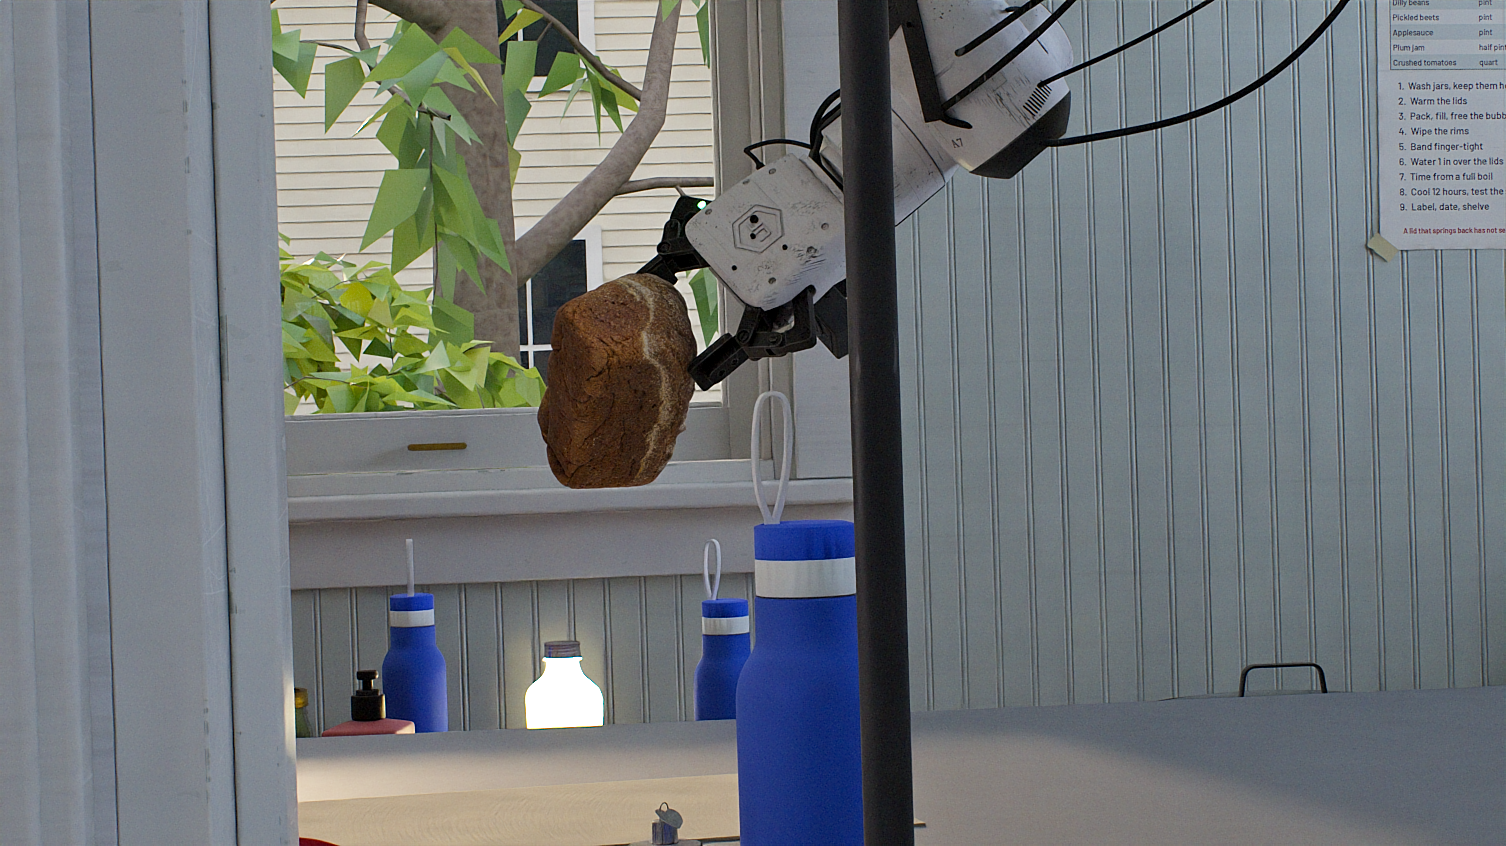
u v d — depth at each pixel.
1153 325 3.248
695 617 3.208
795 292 1.970
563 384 1.985
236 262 0.639
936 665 3.231
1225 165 3.253
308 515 3.127
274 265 0.654
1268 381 3.259
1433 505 3.277
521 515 3.176
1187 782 2.090
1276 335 3.260
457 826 1.976
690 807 2.030
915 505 3.227
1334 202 3.264
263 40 0.644
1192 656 3.255
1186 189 3.250
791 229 1.975
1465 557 3.280
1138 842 1.832
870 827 0.994
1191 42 3.249
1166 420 3.250
